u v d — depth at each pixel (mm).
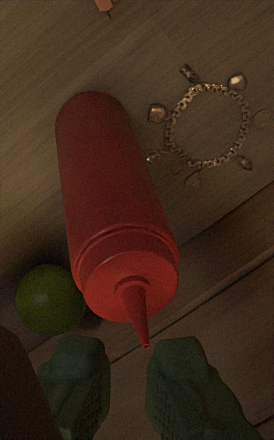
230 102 396
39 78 362
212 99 393
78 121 341
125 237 248
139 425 386
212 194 443
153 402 174
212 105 396
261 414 331
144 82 376
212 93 390
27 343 511
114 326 467
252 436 144
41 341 512
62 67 360
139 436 379
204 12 353
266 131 416
